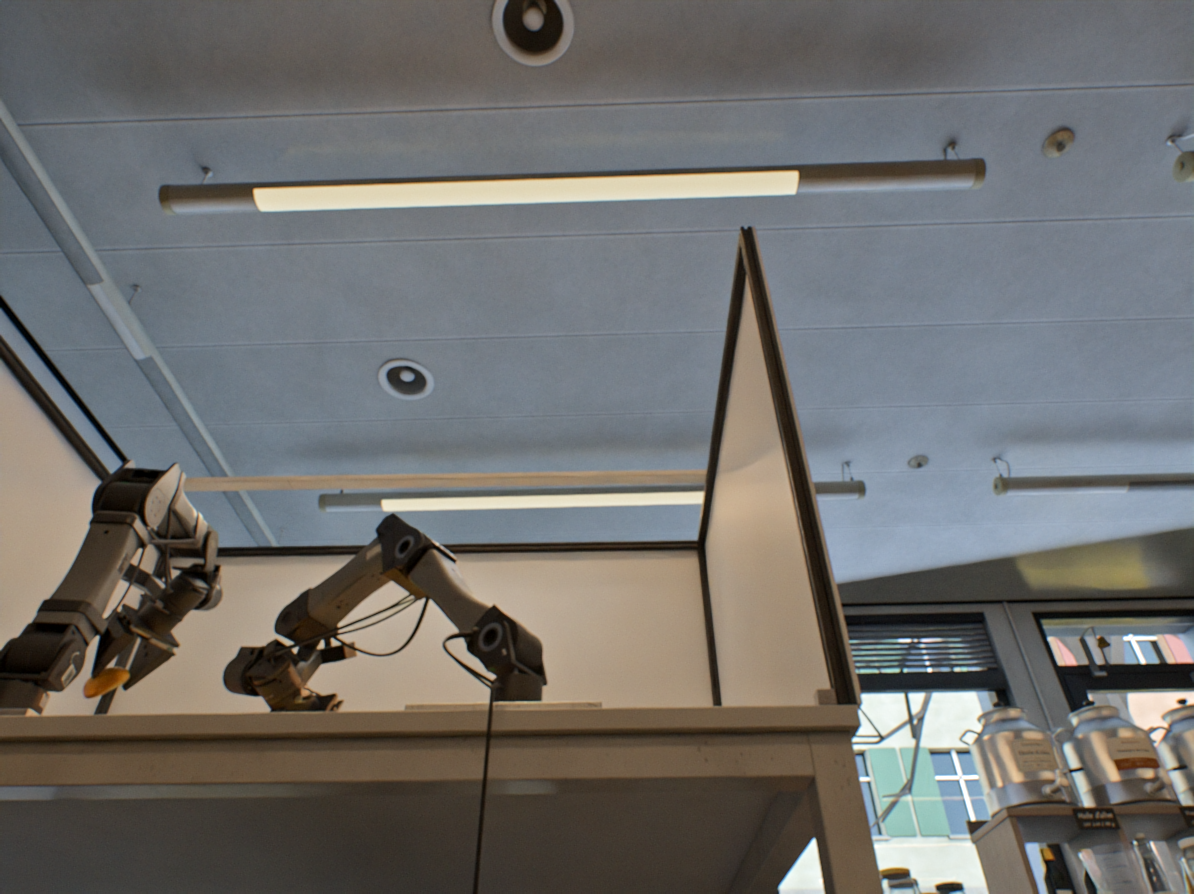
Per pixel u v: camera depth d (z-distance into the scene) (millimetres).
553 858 1189
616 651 1902
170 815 1006
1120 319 2710
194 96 2096
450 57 2023
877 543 3771
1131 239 2461
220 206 2150
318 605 1207
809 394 2983
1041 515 3602
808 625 999
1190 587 4109
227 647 1926
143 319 2681
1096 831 2187
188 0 1915
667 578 2030
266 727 798
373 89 2085
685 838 1107
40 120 2144
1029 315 2693
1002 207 2370
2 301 2639
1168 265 2537
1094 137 2201
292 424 3094
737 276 1402
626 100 2112
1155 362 2867
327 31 1972
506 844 1125
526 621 1958
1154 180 2305
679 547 2073
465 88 2084
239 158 2232
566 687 1846
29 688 933
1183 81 2083
